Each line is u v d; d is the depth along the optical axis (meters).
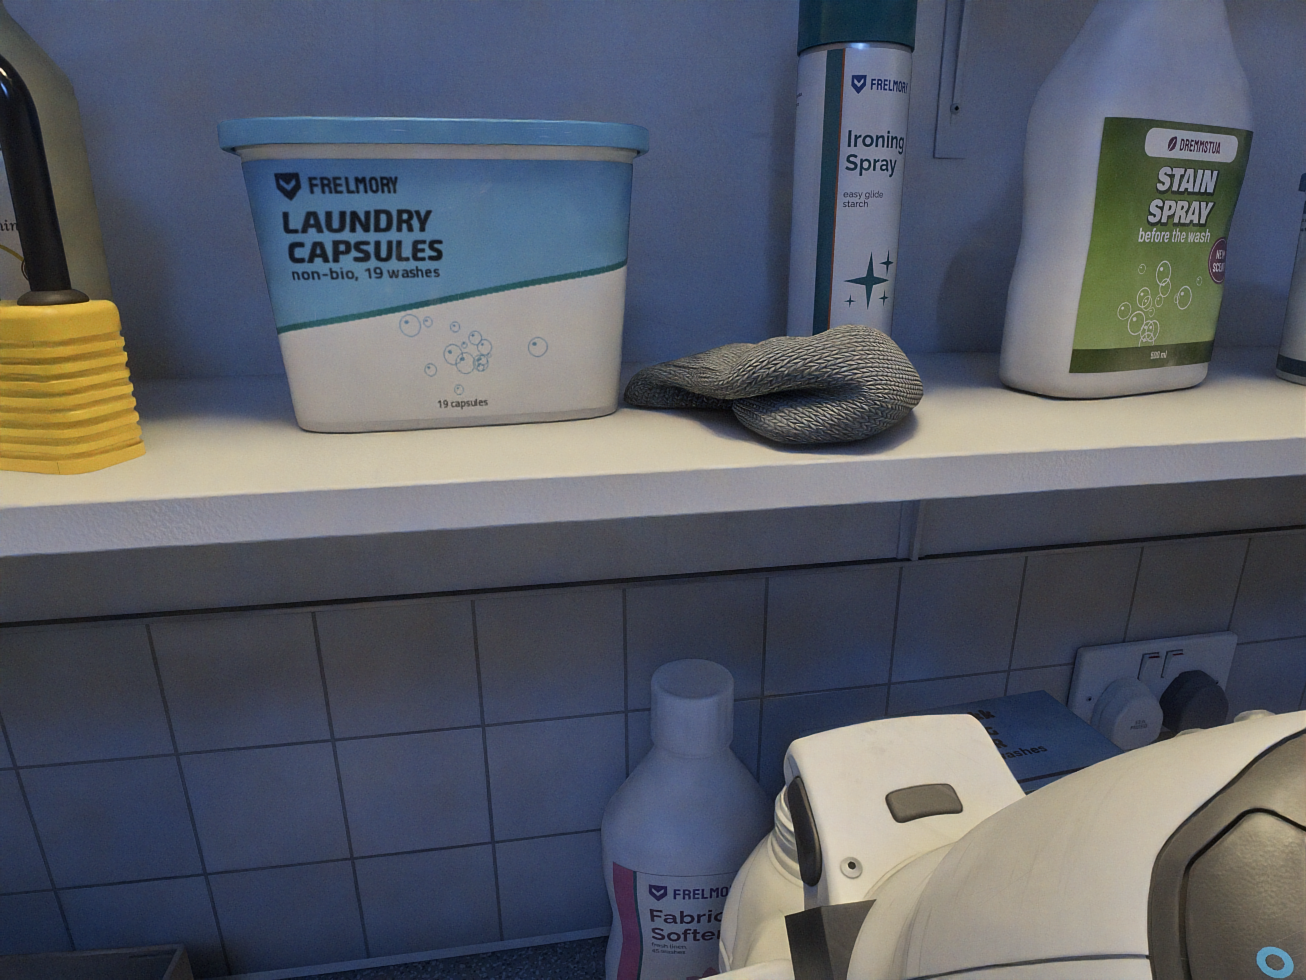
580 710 0.569
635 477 0.278
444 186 0.303
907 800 0.232
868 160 0.389
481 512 0.273
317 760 0.546
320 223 0.299
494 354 0.329
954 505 0.581
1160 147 0.355
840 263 0.405
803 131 0.400
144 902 0.556
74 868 0.539
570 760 0.581
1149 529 0.618
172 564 0.496
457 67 0.441
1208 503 0.621
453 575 0.531
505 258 0.317
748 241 0.497
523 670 0.552
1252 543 0.631
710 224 0.490
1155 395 0.401
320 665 0.525
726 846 0.478
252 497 0.258
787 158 0.486
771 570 0.564
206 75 0.421
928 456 0.296
